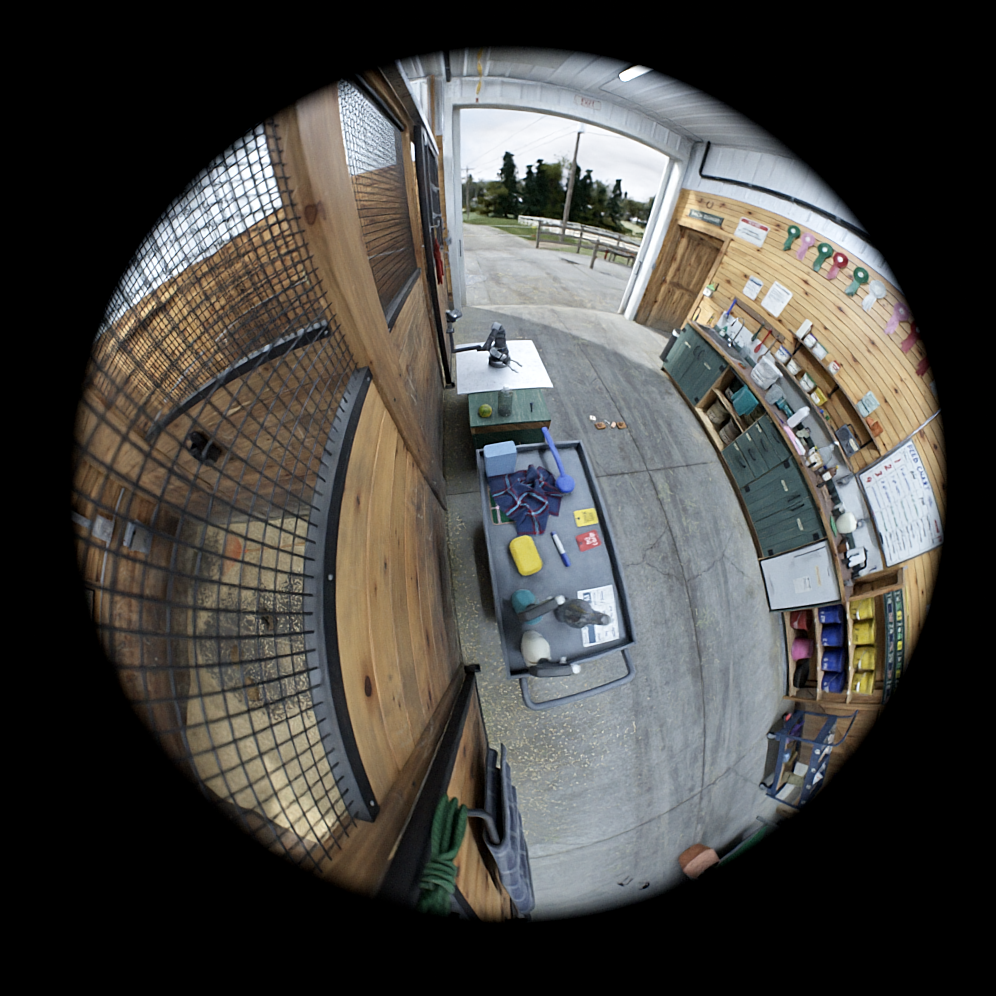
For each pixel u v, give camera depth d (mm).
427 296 1326
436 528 1315
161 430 62
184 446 92
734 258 1173
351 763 157
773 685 863
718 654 1153
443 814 162
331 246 243
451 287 2754
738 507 1786
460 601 1384
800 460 1020
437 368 1886
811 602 798
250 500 1168
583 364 2565
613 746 894
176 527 955
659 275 2507
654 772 712
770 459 1355
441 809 166
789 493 1166
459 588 1422
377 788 162
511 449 765
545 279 4317
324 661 238
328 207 176
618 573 729
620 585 716
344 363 596
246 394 517
